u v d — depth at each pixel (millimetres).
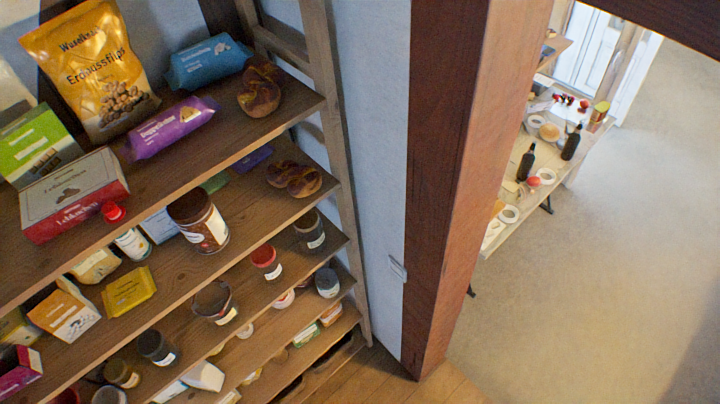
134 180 739
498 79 629
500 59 594
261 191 1063
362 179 1112
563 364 1996
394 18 645
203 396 1296
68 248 650
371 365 2094
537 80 2180
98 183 679
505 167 918
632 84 2761
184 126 773
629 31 1824
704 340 1960
